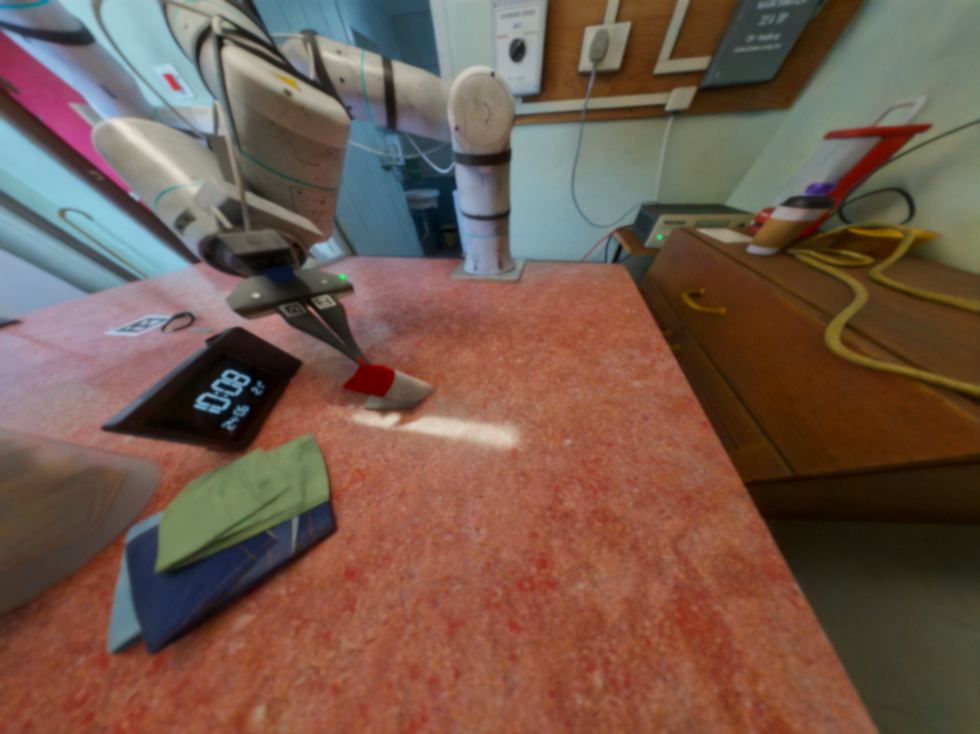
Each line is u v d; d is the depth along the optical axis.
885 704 0.382
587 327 0.470
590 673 0.155
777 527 0.571
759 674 0.153
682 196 0.920
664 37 0.627
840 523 0.465
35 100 2.401
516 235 1.157
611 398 0.331
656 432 0.288
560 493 0.239
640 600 0.180
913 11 0.476
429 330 0.480
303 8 1.015
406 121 0.455
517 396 0.339
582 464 0.261
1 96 1.070
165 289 0.697
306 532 0.211
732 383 0.380
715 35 0.613
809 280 0.353
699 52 0.638
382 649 0.166
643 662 0.158
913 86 0.459
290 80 0.225
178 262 1.738
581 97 0.739
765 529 0.211
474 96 0.381
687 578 0.188
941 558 0.353
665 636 0.166
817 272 0.375
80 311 0.601
